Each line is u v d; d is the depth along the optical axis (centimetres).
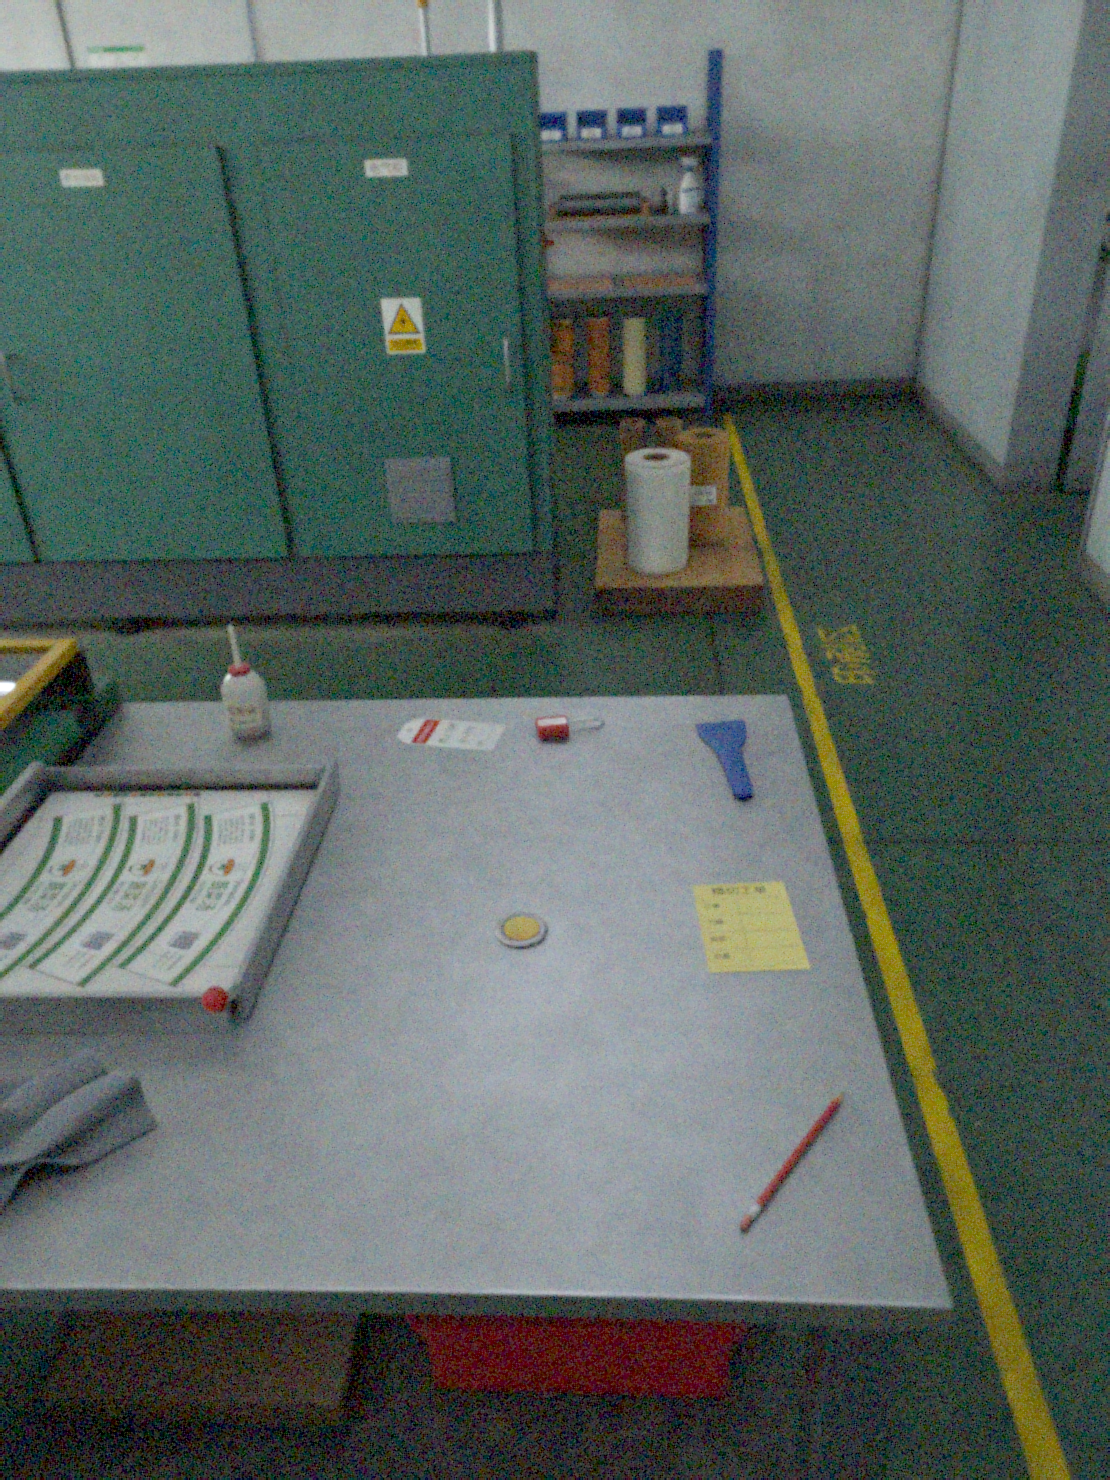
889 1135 100.0
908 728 333.8
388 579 397.8
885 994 239.1
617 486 543.5
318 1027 114.4
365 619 420.0
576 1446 134.9
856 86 591.0
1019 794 301.6
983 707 342.7
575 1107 104.1
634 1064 108.3
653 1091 105.3
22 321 359.2
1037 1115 210.7
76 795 151.0
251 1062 110.8
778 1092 104.6
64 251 348.1
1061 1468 159.4
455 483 377.1
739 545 434.7
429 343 355.1
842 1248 90.8
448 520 383.1
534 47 590.0
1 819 141.4
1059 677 357.0
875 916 260.9
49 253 348.6
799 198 617.6
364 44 593.7
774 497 519.0
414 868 136.9
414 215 337.2
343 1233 93.9
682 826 142.1
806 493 521.7
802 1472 104.6
